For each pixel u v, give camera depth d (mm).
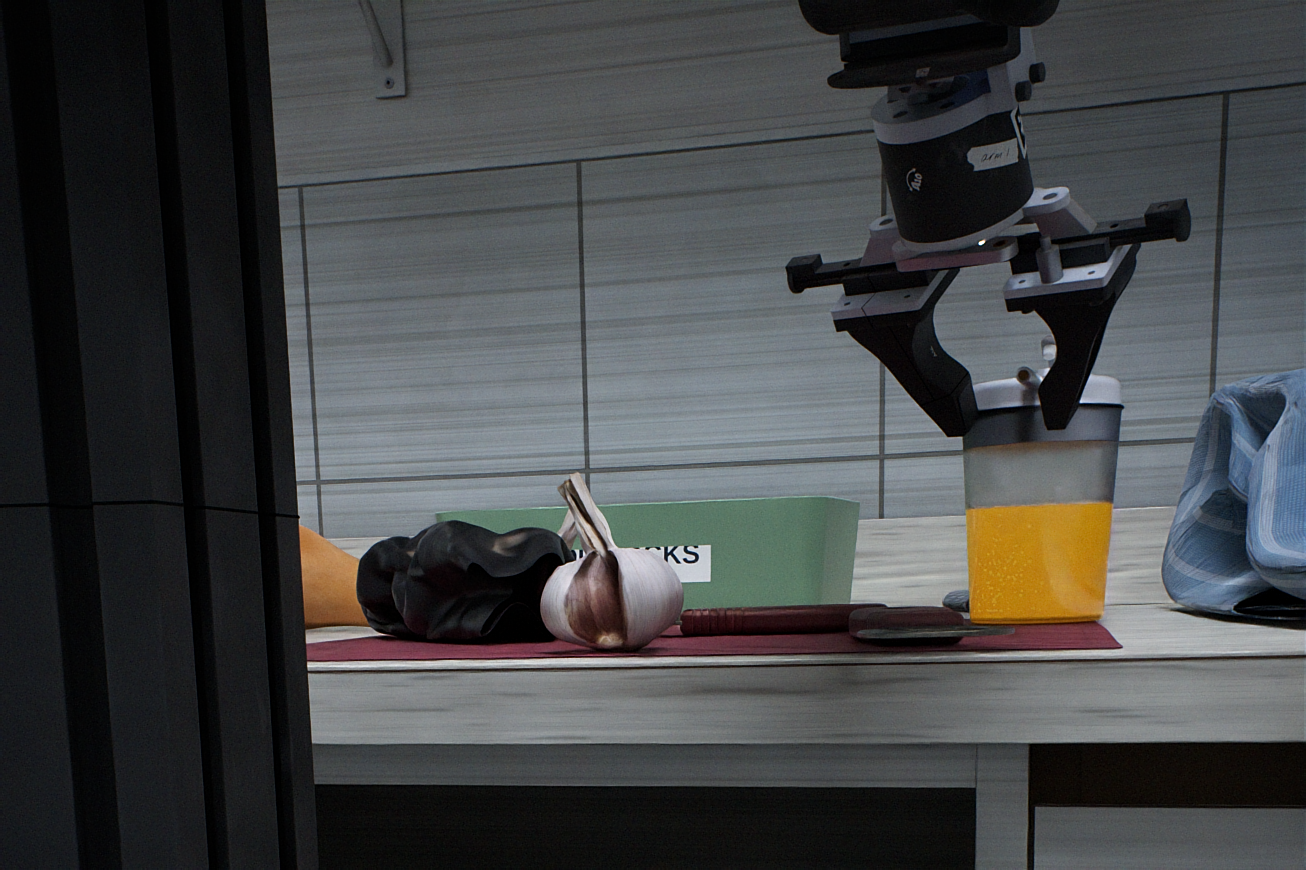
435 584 790
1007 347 1081
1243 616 763
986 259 703
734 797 1165
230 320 311
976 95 669
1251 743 611
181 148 292
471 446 1182
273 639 334
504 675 621
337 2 1159
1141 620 829
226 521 309
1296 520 738
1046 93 1055
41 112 285
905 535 1107
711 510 957
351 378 1197
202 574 303
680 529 966
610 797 1188
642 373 1143
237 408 313
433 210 1162
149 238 282
